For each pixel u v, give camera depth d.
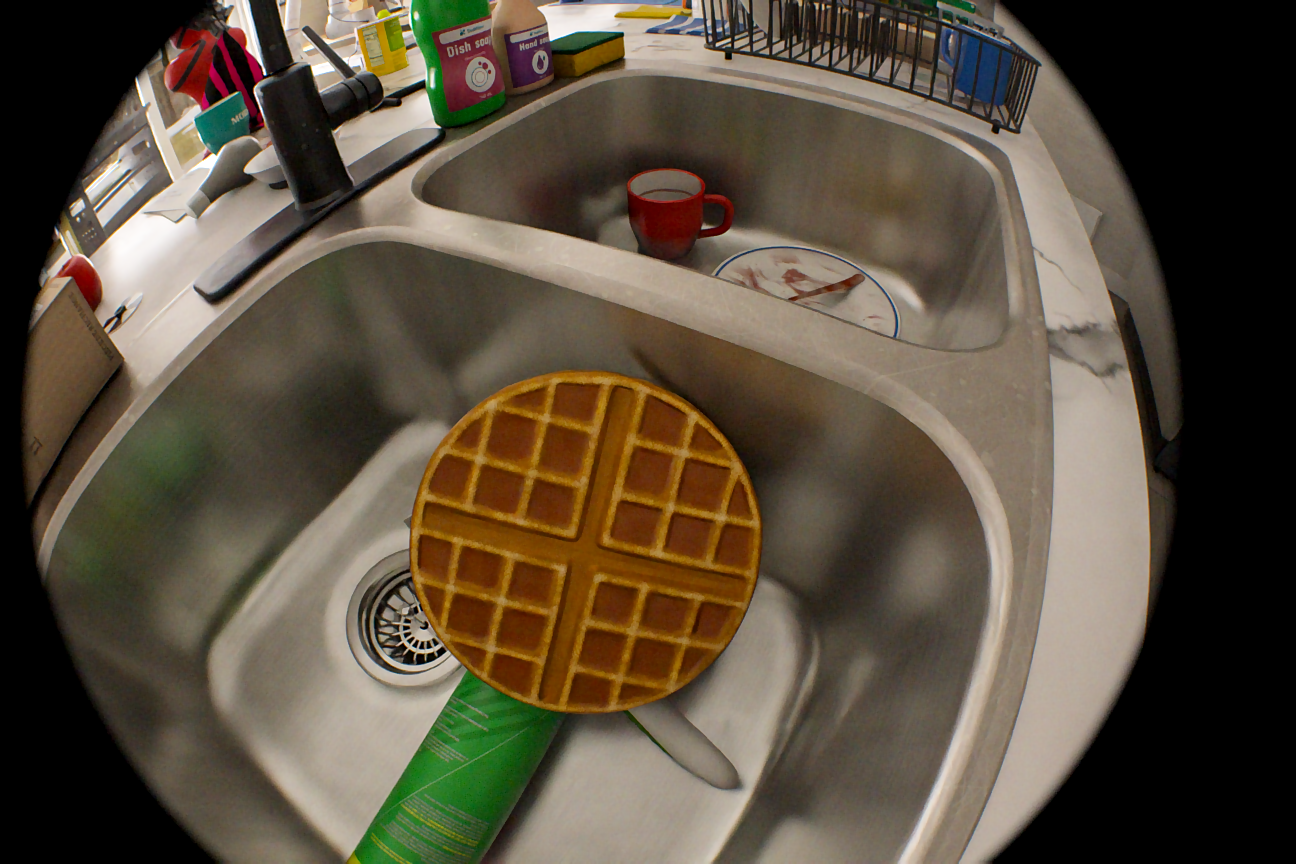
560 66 0.500
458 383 0.411
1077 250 0.268
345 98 0.319
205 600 0.322
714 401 0.266
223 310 0.286
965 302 0.357
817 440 0.243
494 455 0.245
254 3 0.212
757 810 0.248
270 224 0.342
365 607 0.375
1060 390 0.192
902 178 0.453
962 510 0.179
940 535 0.195
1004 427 0.181
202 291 0.297
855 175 0.483
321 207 0.343
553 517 0.247
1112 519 0.147
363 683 0.330
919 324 0.494
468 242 0.292
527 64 0.451
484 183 0.443
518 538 0.248
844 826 0.147
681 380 0.269
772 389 0.238
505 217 0.485
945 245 0.452
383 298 0.360
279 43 0.248
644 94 0.537
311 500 0.397
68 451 0.225
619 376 0.246
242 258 0.314
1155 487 1.015
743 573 0.246
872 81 0.447
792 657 0.316
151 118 2.083
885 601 0.241
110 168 1.836
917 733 0.144
